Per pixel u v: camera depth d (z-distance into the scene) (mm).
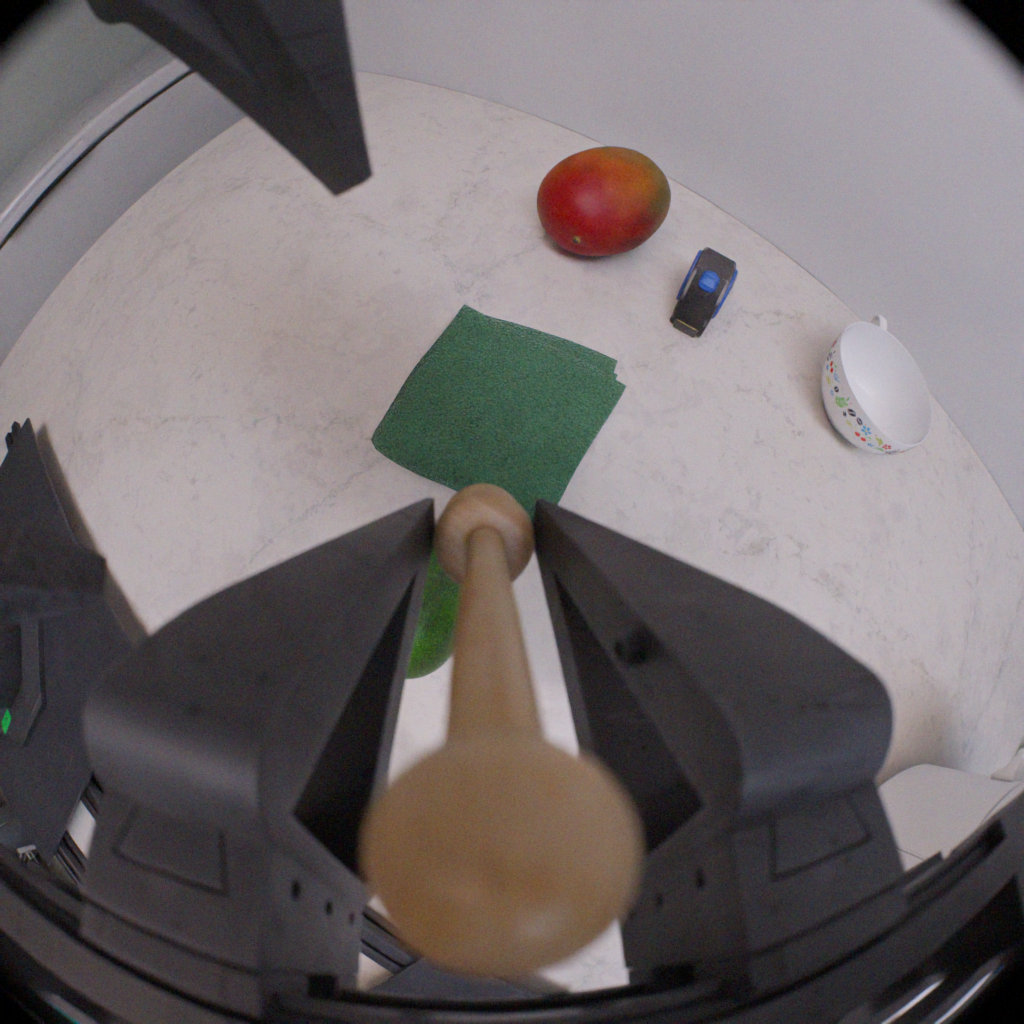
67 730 271
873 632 326
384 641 77
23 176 381
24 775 252
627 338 386
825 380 333
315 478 360
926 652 318
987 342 267
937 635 321
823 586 337
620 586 58
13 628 271
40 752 262
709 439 365
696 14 220
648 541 347
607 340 386
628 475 358
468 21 358
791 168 319
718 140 352
